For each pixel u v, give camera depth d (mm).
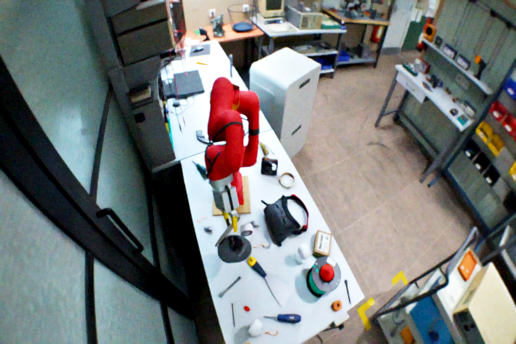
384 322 1182
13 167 219
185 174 1154
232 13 2586
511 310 535
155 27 787
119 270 540
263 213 1032
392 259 1601
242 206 1036
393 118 2683
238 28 2491
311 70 1556
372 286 1485
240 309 786
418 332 888
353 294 812
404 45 4294
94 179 529
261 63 1572
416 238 1700
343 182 2060
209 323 1349
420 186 2049
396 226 1779
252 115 763
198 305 1415
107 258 490
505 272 1363
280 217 931
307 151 2282
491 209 1534
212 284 838
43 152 309
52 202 314
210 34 2396
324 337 1298
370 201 1936
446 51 1562
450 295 733
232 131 599
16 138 232
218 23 2214
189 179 1135
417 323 916
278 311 784
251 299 810
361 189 2015
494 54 1173
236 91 751
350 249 1669
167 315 832
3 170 200
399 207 1896
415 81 1808
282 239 927
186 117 1430
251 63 3200
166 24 800
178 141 1297
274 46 2696
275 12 2462
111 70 750
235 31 2448
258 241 952
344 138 2424
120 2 638
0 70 191
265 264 893
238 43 2931
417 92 1825
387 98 2261
